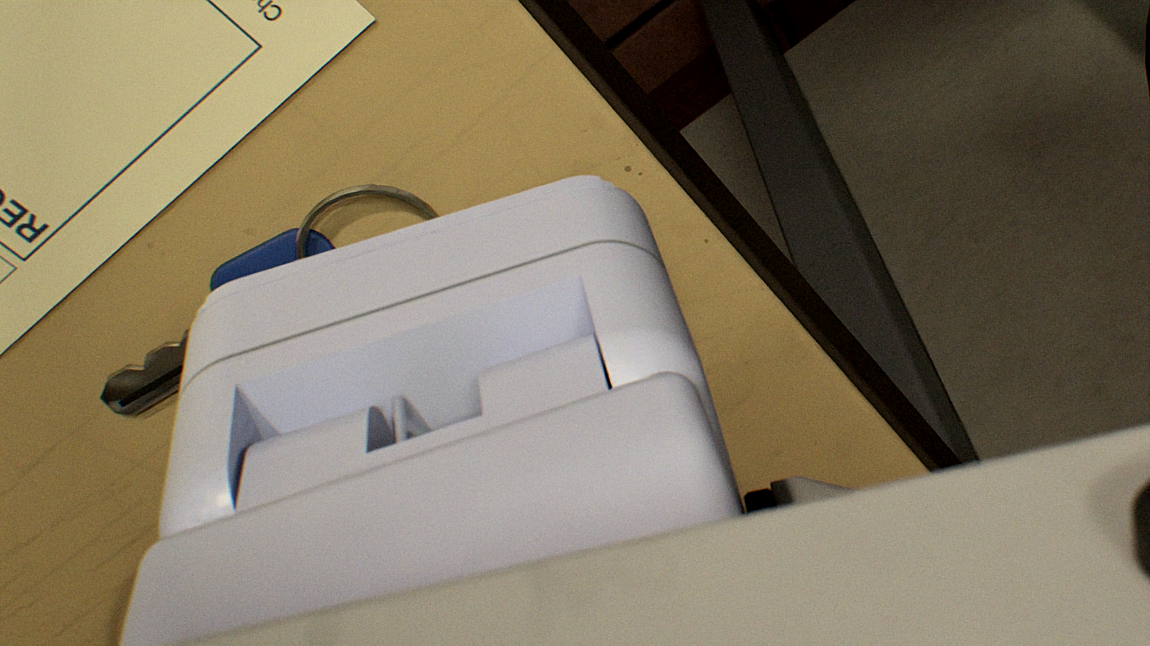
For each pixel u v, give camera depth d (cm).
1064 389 54.2
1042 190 65.0
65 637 28.0
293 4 23.8
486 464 7.9
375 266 10.1
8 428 26.0
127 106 24.0
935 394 50.3
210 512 8.3
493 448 8.0
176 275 25.4
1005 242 63.7
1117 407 51.8
